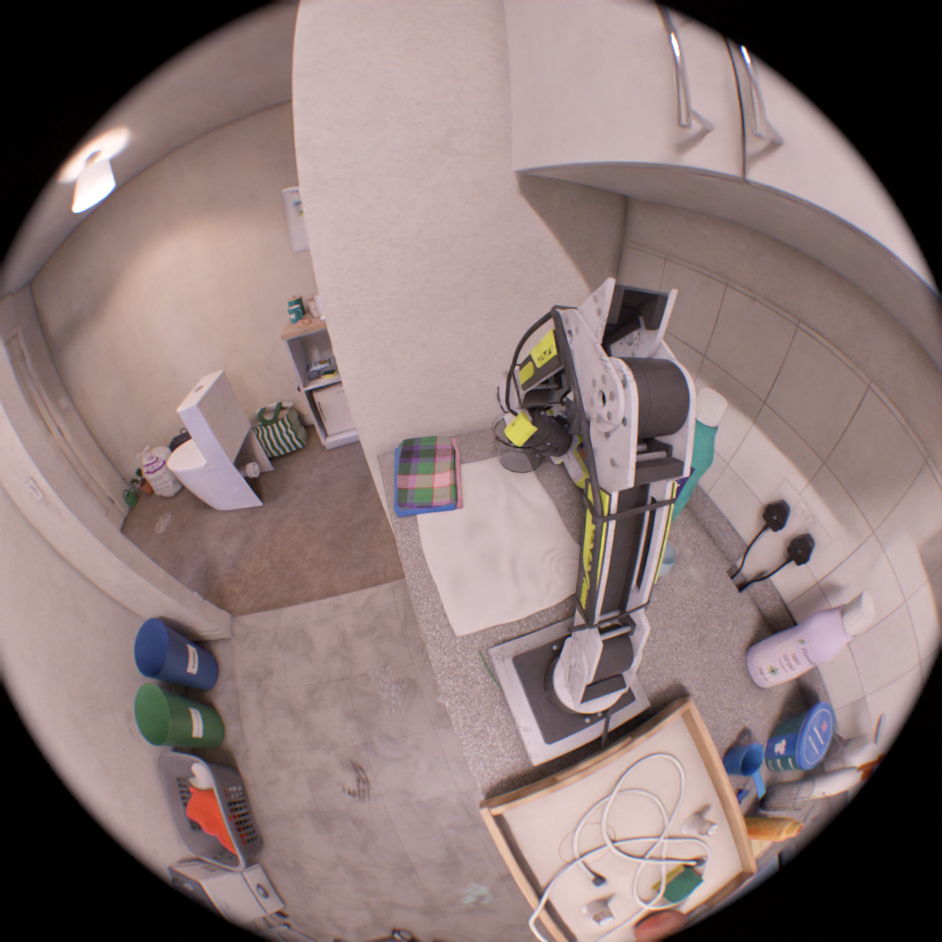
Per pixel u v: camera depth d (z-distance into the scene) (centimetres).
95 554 52.9
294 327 147.3
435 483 63.1
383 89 20.5
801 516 30.4
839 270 11.4
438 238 44.2
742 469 42.7
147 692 58.9
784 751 14.5
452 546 54.8
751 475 40.8
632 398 16.4
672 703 30.3
